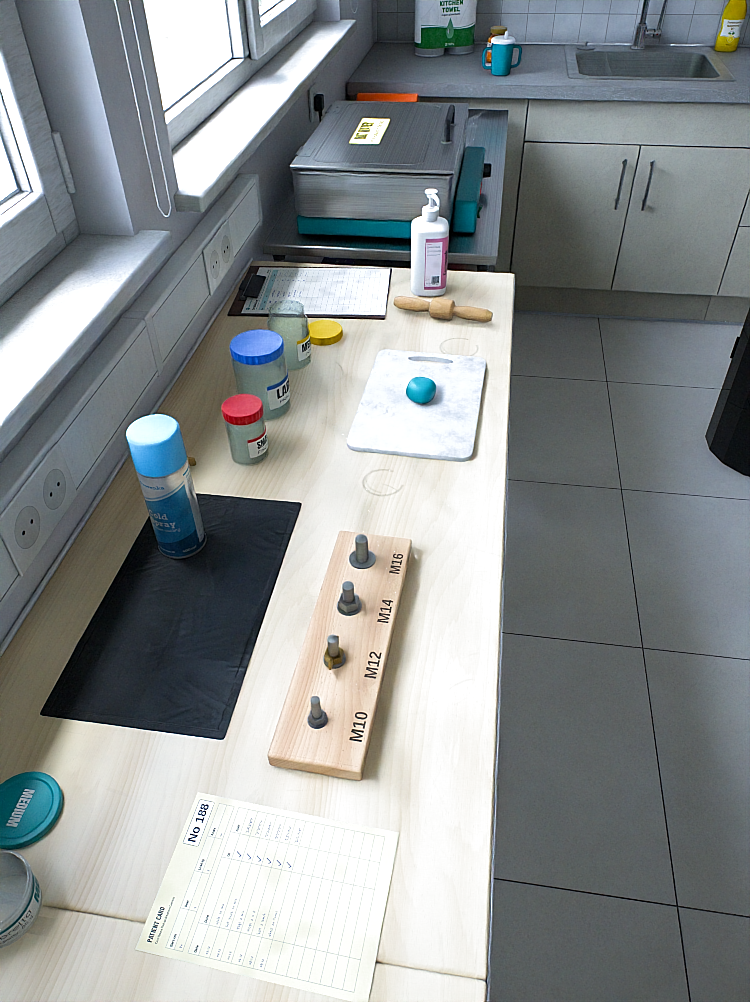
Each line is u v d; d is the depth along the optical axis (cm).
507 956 134.9
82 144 107.5
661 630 188.3
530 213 277.4
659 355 284.6
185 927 67.5
